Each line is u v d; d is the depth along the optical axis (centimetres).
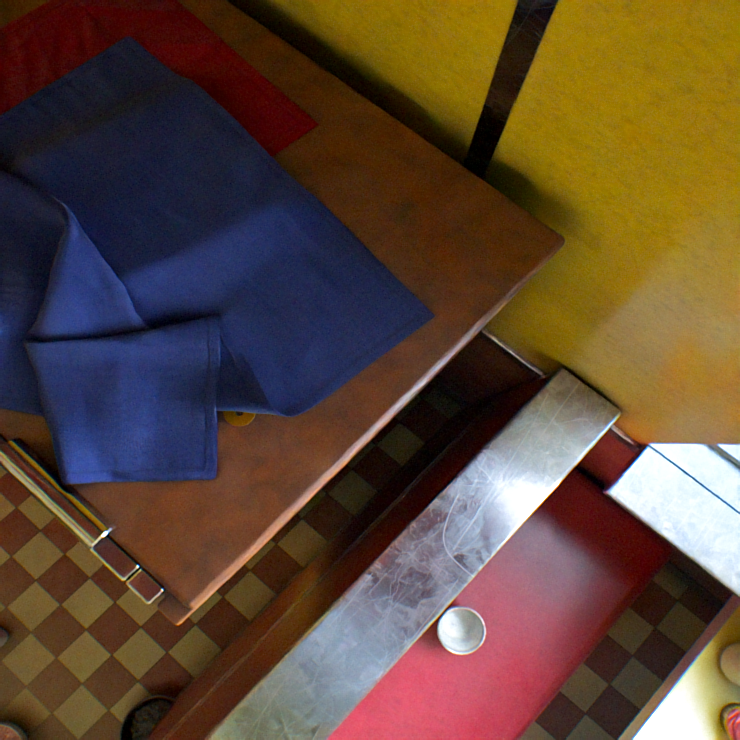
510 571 135.2
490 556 81.9
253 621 163.5
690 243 45.6
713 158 37.2
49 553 177.9
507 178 56.0
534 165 51.2
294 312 48.6
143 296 47.8
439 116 55.1
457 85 49.1
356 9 49.9
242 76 54.6
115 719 166.5
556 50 38.6
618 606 133.5
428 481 107.4
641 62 34.9
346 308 48.7
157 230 48.2
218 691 104.7
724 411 65.6
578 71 38.8
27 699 167.7
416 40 47.9
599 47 36.1
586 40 36.3
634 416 87.1
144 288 47.6
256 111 53.6
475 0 39.8
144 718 163.7
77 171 49.5
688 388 67.0
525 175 53.4
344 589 85.3
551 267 65.2
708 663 104.9
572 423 86.6
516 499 83.8
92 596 174.8
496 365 117.6
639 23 32.8
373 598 80.3
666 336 60.4
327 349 47.8
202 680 143.9
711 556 89.1
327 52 59.4
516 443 85.8
